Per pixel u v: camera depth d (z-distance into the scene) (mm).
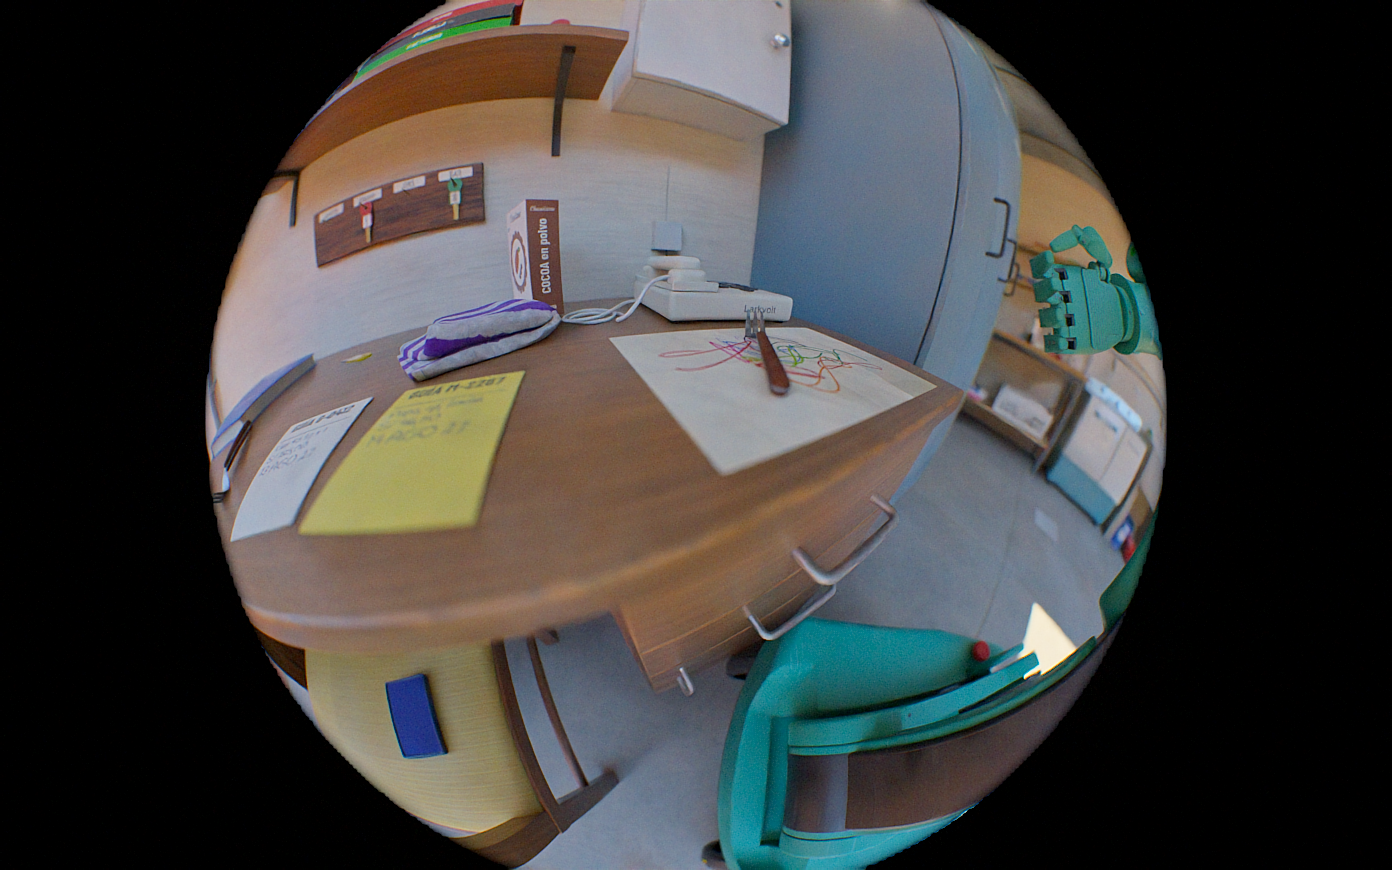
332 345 273
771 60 243
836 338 355
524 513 86
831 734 174
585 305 444
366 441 101
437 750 95
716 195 499
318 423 106
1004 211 297
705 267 585
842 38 174
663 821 216
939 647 275
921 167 228
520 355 221
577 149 344
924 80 134
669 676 323
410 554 62
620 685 500
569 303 468
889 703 248
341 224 185
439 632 51
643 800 261
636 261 512
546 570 70
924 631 309
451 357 184
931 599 649
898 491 814
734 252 594
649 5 131
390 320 330
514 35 95
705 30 185
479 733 140
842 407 169
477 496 87
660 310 345
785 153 424
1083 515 729
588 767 314
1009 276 395
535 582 66
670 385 178
